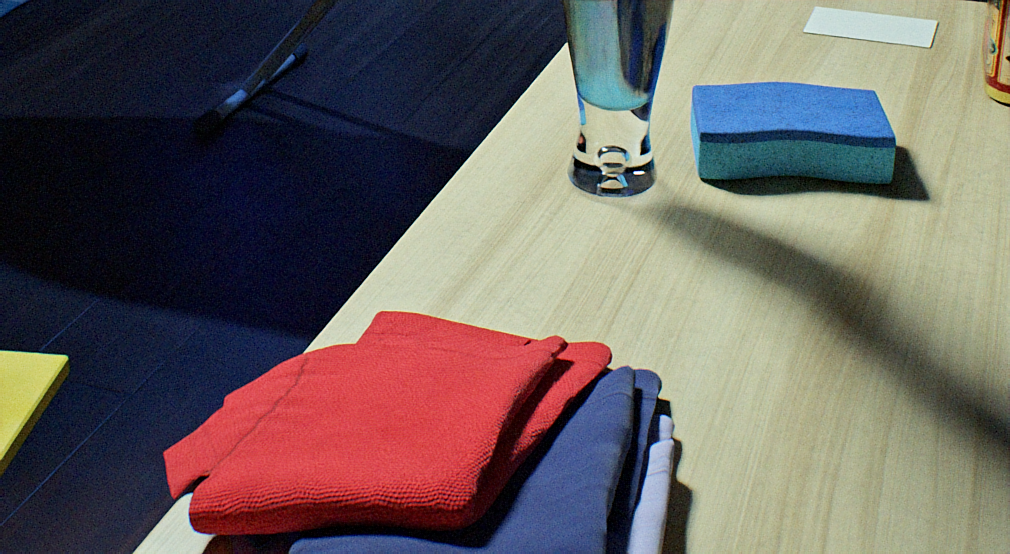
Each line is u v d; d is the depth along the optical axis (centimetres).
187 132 263.7
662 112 89.4
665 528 54.7
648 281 71.2
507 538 50.6
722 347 65.9
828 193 79.8
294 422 58.2
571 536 49.8
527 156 83.7
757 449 59.2
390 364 61.6
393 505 51.0
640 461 56.0
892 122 88.3
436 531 51.3
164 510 169.5
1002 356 65.4
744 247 74.3
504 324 67.6
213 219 234.1
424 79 287.0
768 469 58.0
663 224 76.4
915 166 82.9
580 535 49.8
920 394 62.7
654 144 85.3
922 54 98.4
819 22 103.5
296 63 291.8
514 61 295.8
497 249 73.9
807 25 102.9
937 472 57.9
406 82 285.5
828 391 62.9
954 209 78.2
